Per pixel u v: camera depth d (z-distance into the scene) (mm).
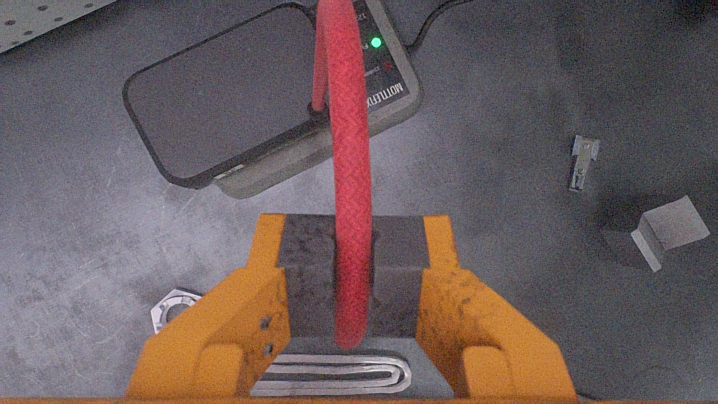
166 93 337
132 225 467
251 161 372
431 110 490
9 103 455
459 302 84
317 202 482
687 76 514
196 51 338
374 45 435
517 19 496
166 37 466
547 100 501
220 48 340
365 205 95
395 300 96
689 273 519
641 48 509
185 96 338
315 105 278
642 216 479
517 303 503
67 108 459
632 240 462
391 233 99
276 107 344
